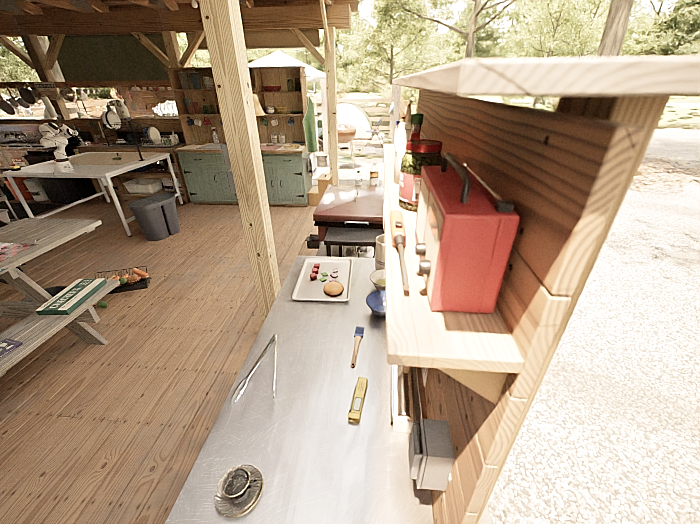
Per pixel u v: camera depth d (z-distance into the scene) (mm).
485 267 345
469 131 548
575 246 250
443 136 773
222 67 1542
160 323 2655
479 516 573
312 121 4715
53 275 3342
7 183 5341
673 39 39242
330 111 4880
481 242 331
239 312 2774
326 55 4513
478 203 347
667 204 5081
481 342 341
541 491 1547
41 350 2396
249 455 837
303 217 4724
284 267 3445
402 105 8387
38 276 3326
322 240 2282
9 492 1561
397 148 827
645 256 3596
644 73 174
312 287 1521
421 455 574
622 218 4586
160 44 4797
